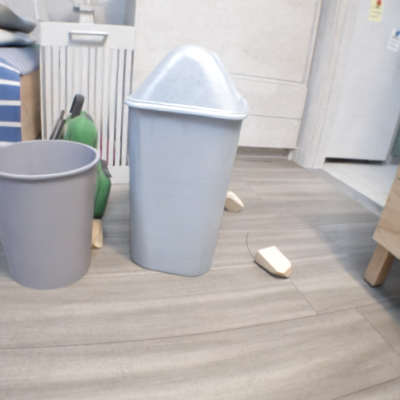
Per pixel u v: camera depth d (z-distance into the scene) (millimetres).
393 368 534
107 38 1000
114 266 770
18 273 657
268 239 948
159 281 735
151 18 1299
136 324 610
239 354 562
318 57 1489
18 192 552
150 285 720
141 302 667
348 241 974
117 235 897
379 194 1401
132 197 705
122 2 1707
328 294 732
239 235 956
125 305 655
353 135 1716
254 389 495
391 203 673
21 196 555
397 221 656
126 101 606
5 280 679
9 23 1112
